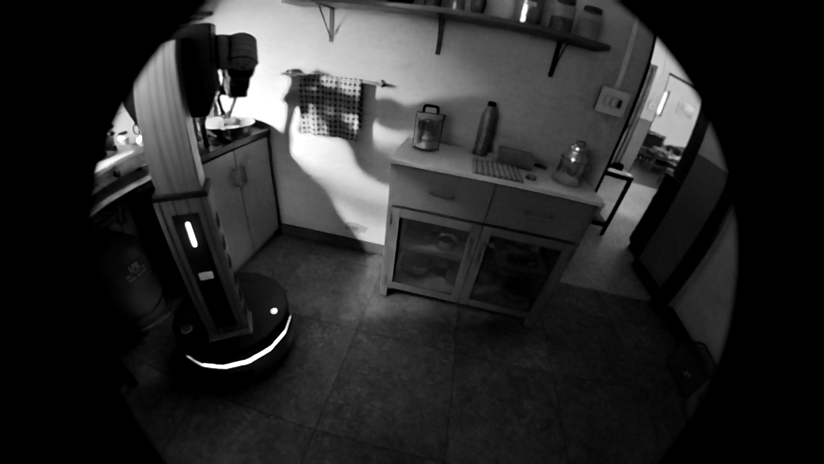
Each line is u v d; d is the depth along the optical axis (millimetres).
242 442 1042
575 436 1231
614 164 2683
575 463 1128
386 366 1431
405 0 1140
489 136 1450
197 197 792
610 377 1520
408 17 1295
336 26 1365
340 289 1824
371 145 1708
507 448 1169
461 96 1468
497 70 1365
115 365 980
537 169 1462
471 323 1738
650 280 2252
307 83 1490
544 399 1379
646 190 4794
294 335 1501
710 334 1527
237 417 1117
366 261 2089
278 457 1025
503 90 1413
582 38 1060
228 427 1076
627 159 4840
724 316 1432
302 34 1409
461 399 1338
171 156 711
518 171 1360
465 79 1417
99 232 1014
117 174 933
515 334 1710
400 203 1408
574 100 1370
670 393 1445
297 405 1208
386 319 1676
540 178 1345
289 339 1383
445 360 1504
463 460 1114
